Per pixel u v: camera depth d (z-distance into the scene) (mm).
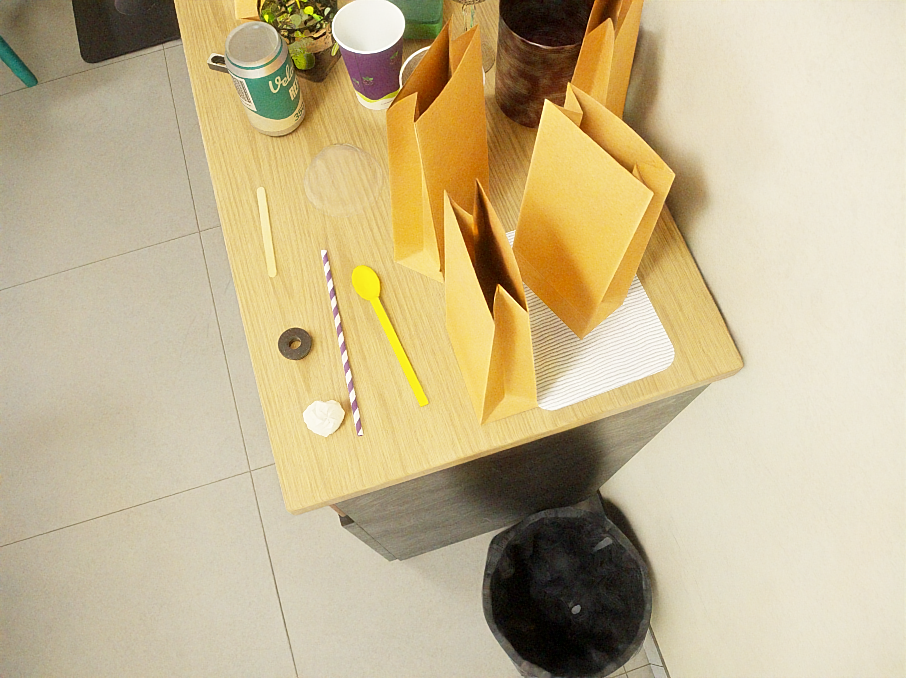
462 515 1166
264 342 722
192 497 1609
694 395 832
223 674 1475
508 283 557
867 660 653
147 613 1519
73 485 1620
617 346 714
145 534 1580
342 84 838
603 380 701
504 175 790
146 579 1545
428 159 563
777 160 576
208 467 1634
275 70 714
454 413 693
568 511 1264
